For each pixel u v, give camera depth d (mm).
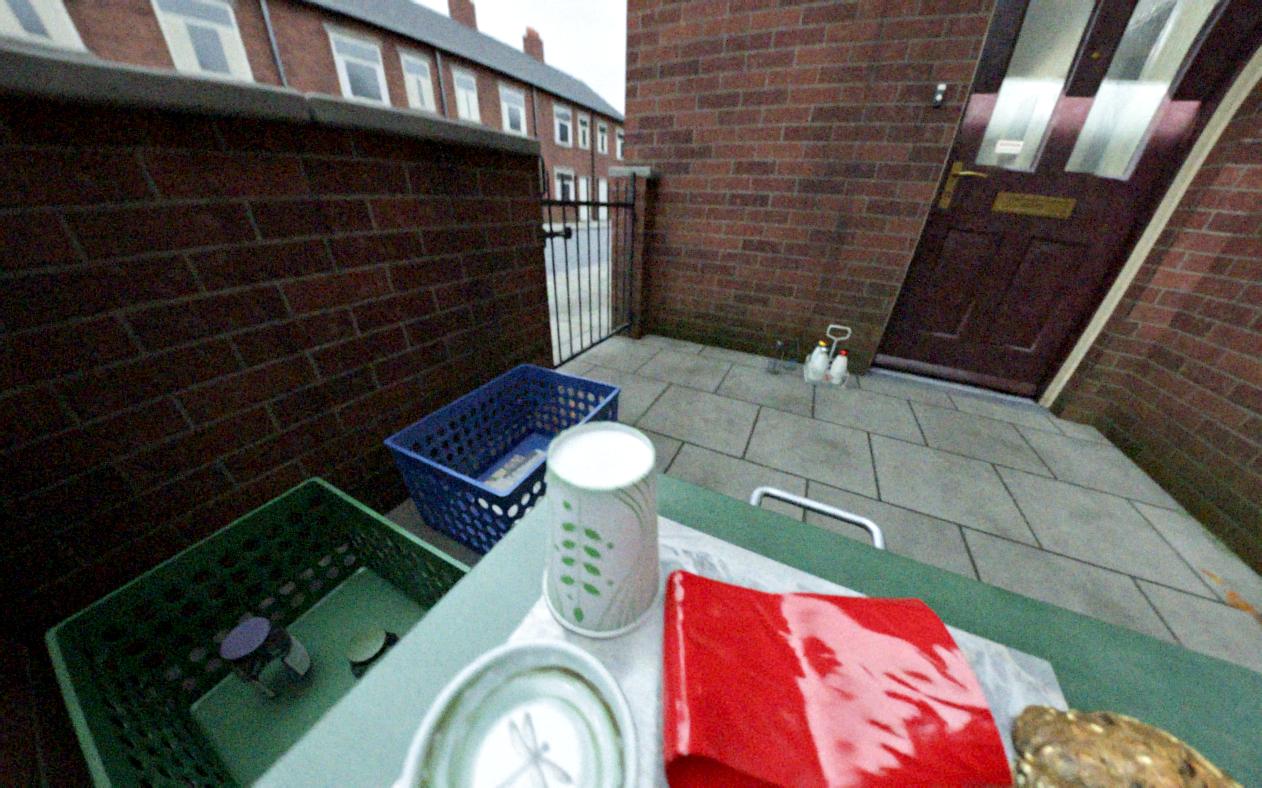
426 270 906
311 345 718
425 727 138
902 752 134
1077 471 1197
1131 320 1270
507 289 1180
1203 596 743
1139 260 1259
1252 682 158
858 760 138
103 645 442
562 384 1169
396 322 872
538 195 1187
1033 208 1406
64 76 354
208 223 530
